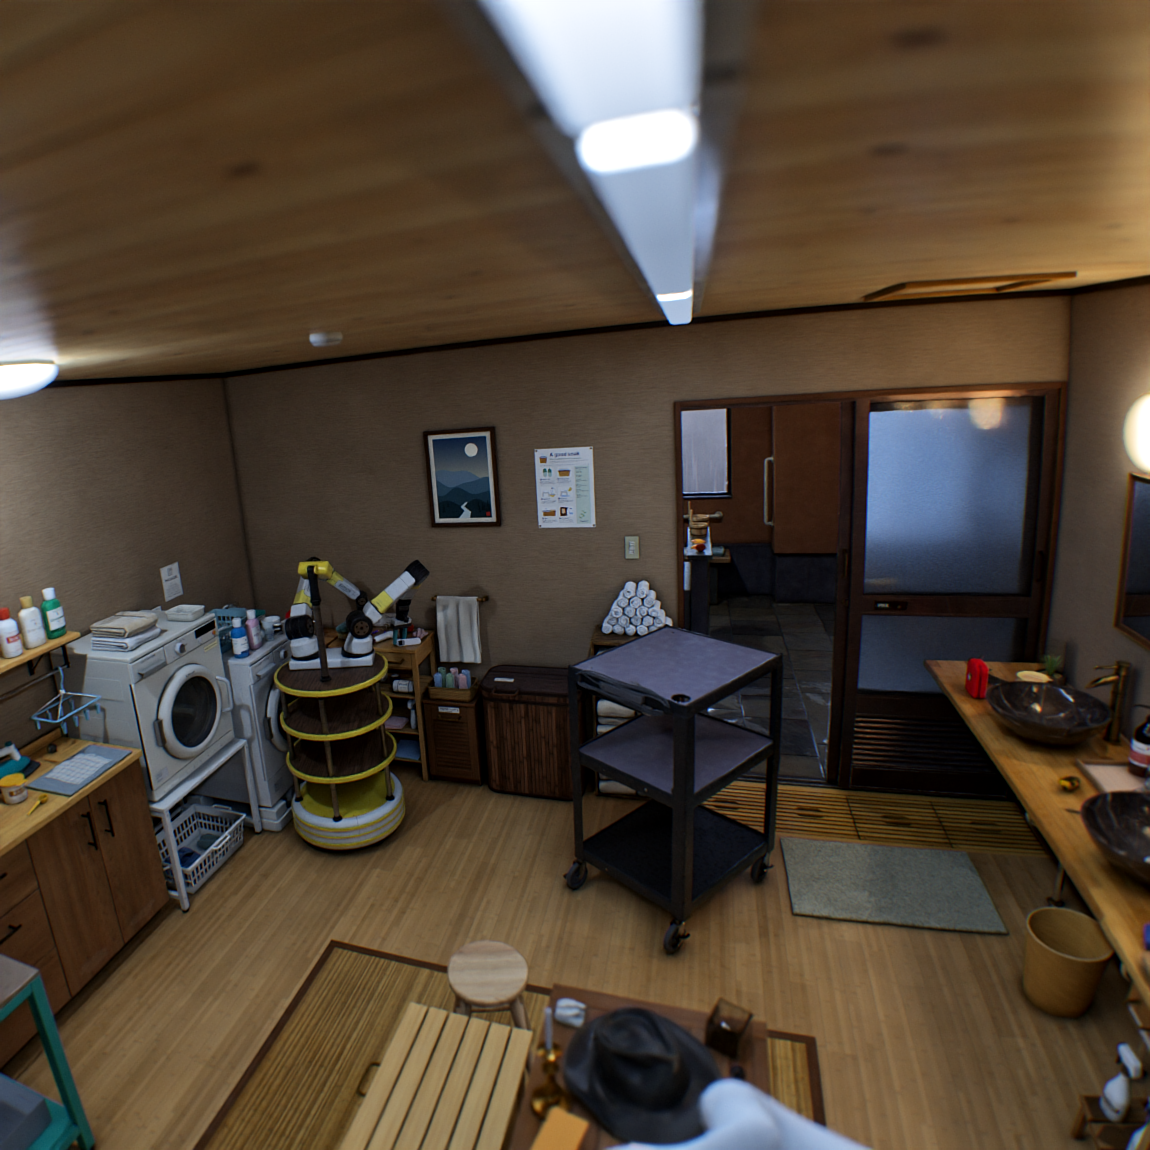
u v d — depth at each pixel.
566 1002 1.669
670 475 3.537
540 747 3.772
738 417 6.458
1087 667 2.661
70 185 0.597
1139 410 2.130
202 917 3.162
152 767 3.100
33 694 3.100
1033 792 2.173
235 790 3.841
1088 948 2.156
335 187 0.704
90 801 2.775
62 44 0.361
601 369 3.546
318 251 1.016
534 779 3.830
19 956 2.433
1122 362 2.355
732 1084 0.942
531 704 3.730
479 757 3.986
